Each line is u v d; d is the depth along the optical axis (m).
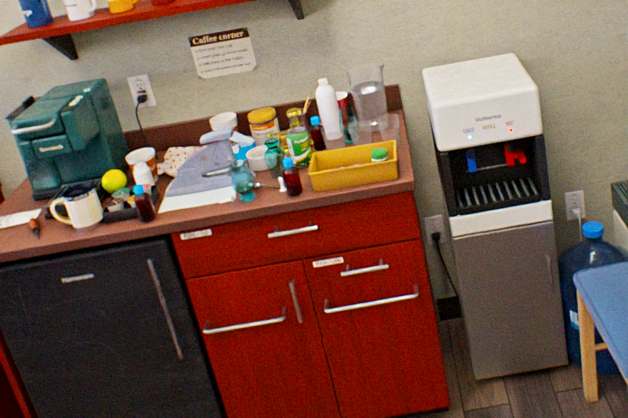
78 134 2.078
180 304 2.114
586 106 2.548
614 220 2.617
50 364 2.160
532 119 2.139
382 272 2.101
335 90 2.483
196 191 2.141
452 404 2.403
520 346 2.407
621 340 1.873
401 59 2.458
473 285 2.319
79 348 2.147
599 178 2.644
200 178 2.150
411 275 2.109
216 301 2.106
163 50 2.407
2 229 2.136
